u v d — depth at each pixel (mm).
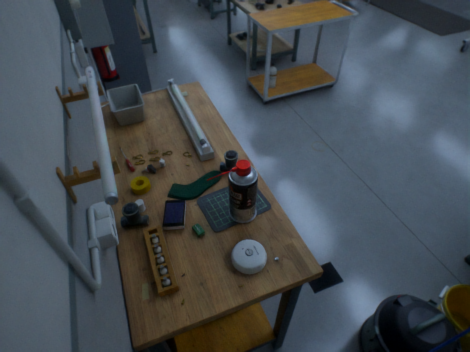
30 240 426
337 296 1776
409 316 1281
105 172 638
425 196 2255
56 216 561
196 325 891
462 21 4409
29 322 359
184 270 987
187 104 1575
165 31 4553
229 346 1433
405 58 3719
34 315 375
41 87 729
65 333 448
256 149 2678
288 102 3159
